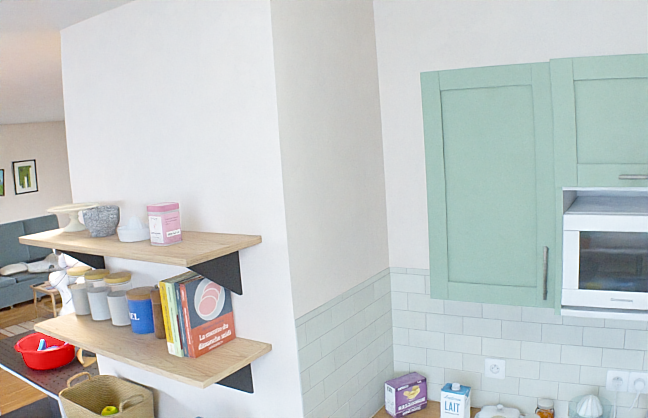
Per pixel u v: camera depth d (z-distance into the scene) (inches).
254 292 65.22
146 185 73.10
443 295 65.45
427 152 64.05
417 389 79.15
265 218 62.66
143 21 69.39
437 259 65.26
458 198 63.12
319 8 66.67
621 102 49.42
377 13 78.98
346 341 72.72
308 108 64.85
